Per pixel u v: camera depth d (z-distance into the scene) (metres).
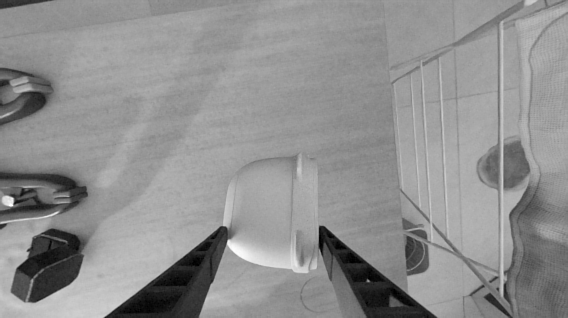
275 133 0.266
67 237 0.257
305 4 0.246
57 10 0.959
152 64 0.243
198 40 0.243
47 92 0.234
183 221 0.274
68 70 0.237
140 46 0.239
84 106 0.244
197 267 0.093
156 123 0.253
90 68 0.239
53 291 0.230
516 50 1.154
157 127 0.254
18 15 0.950
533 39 0.215
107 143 0.252
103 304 0.282
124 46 0.238
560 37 0.197
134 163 0.258
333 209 0.288
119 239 0.271
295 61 0.255
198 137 0.259
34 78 0.221
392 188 0.290
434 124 1.181
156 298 0.079
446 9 1.092
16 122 0.241
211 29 0.242
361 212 0.292
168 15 0.237
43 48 0.232
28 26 0.959
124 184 0.261
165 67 0.245
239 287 0.294
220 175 0.269
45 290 0.221
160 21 0.237
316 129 0.269
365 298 0.084
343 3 0.249
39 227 0.261
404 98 1.145
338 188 0.284
